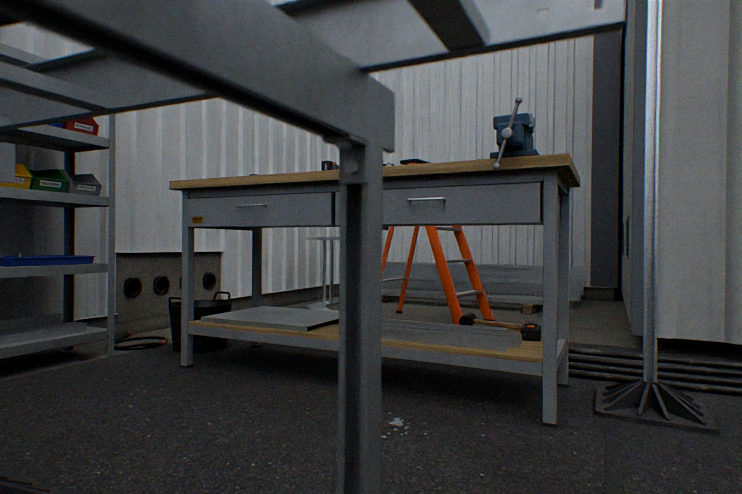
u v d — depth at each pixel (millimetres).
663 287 2670
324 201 1951
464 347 1758
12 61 2236
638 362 2357
